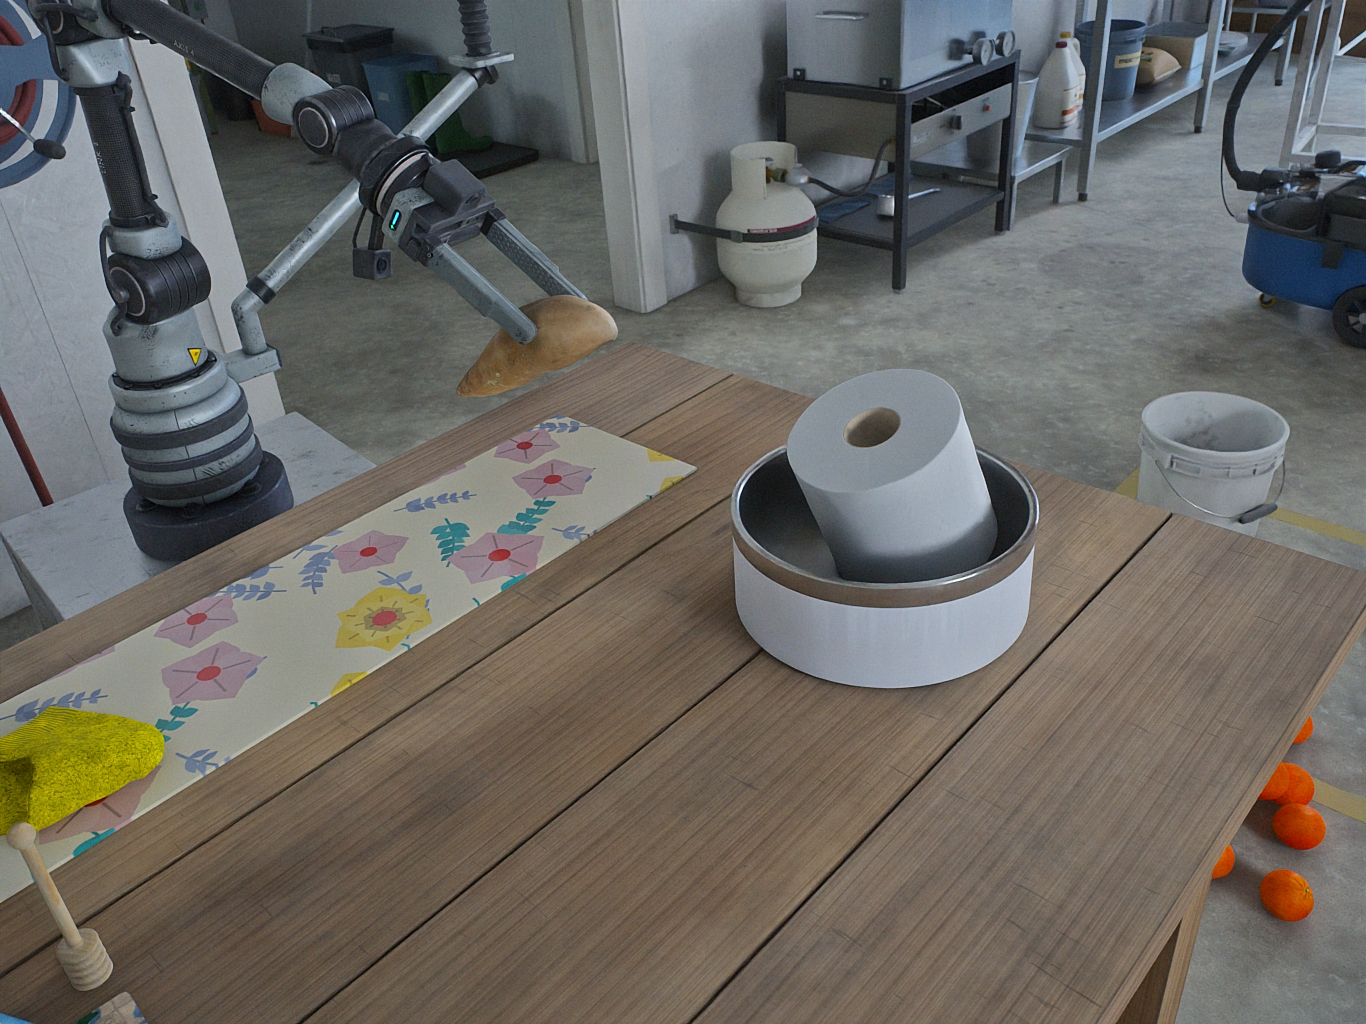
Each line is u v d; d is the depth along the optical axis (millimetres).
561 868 642
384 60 5461
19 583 2413
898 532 749
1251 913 1583
